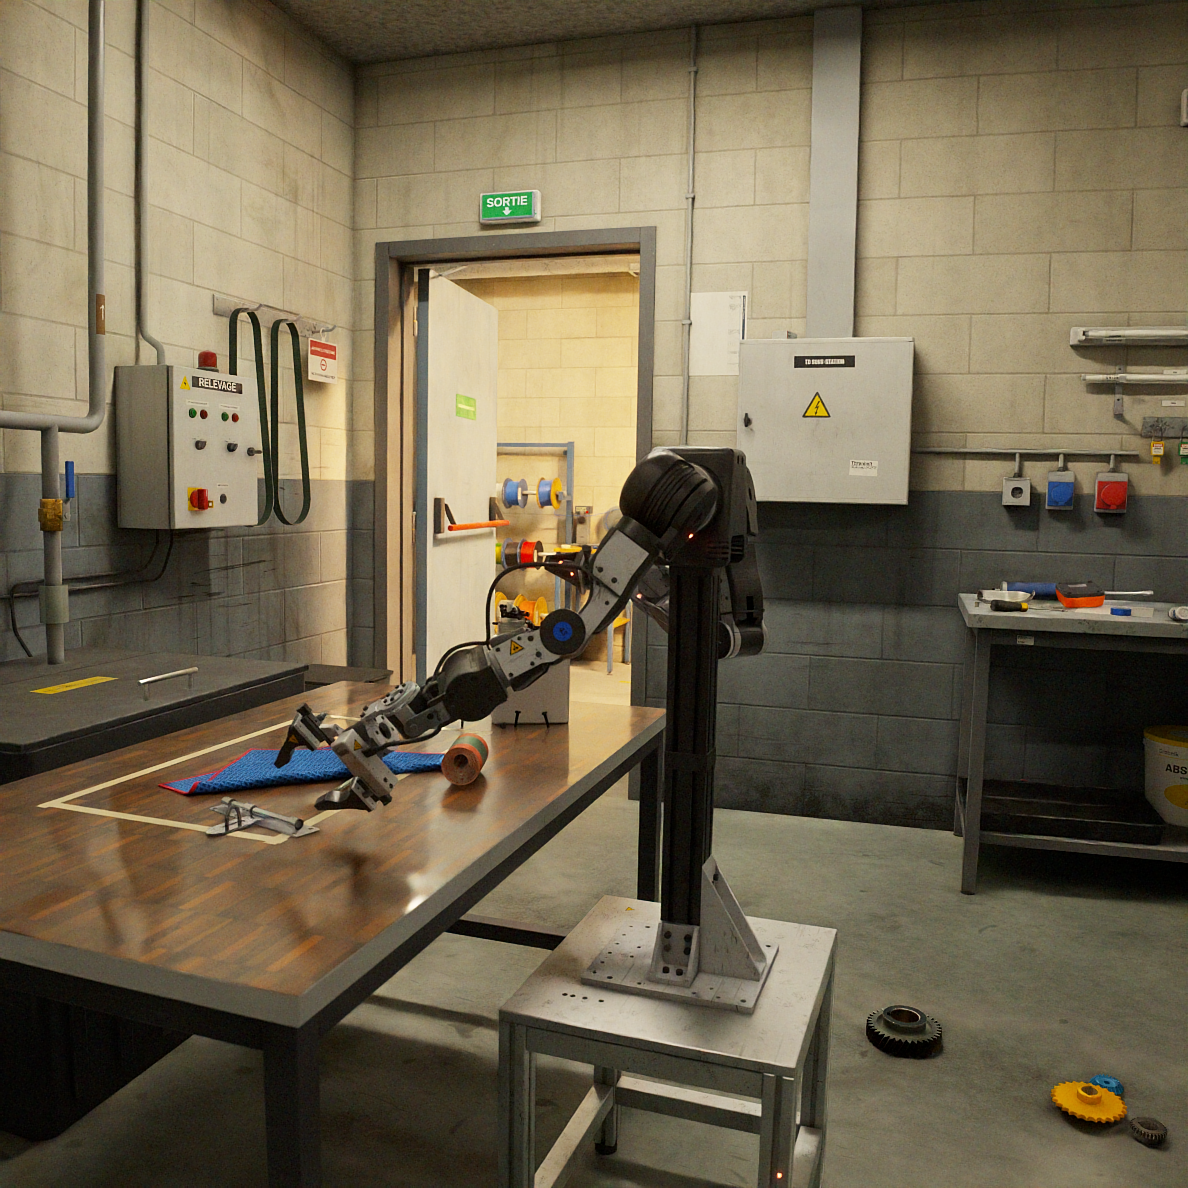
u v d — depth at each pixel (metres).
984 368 3.511
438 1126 1.909
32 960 1.020
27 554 2.663
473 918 2.335
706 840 1.521
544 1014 1.404
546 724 1.988
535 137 3.898
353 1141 1.855
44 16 2.600
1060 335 3.431
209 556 3.384
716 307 3.753
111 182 2.872
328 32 3.773
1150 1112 1.963
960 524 3.577
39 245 2.643
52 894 1.127
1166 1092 2.031
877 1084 2.070
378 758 1.282
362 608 4.281
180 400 2.907
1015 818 3.092
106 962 0.988
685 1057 1.334
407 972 2.531
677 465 1.322
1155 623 2.834
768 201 3.671
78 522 2.829
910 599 3.648
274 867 1.232
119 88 2.875
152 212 3.039
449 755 1.591
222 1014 0.960
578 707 2.182
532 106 3.891
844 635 3.725
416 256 4.098
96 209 2.543
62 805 1.440
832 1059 2.165
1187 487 3.358
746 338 3.735
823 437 3.481
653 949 1.591
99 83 2.518
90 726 1.885
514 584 7.350
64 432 2.763
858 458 3.454
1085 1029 2.287
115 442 2.949
